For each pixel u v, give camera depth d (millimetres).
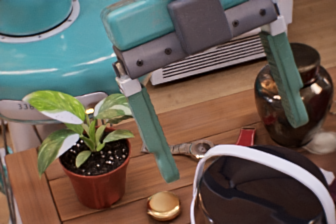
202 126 1284
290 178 949
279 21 564
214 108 1316
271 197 925
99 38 1298
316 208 912
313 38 2689
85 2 1380
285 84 579
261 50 2556
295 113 585
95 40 1295
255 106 1313
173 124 1292
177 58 545
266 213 910
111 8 548
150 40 540
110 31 538
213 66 2530
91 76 1264
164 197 1145
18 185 1207
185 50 532
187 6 517
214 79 2551
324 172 1144
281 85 583
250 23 550
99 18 1341
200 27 521
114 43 546
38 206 1171
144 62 541
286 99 586
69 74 1256
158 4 534
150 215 1146
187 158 1230
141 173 1211
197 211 941
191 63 2492
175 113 1312
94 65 1263
